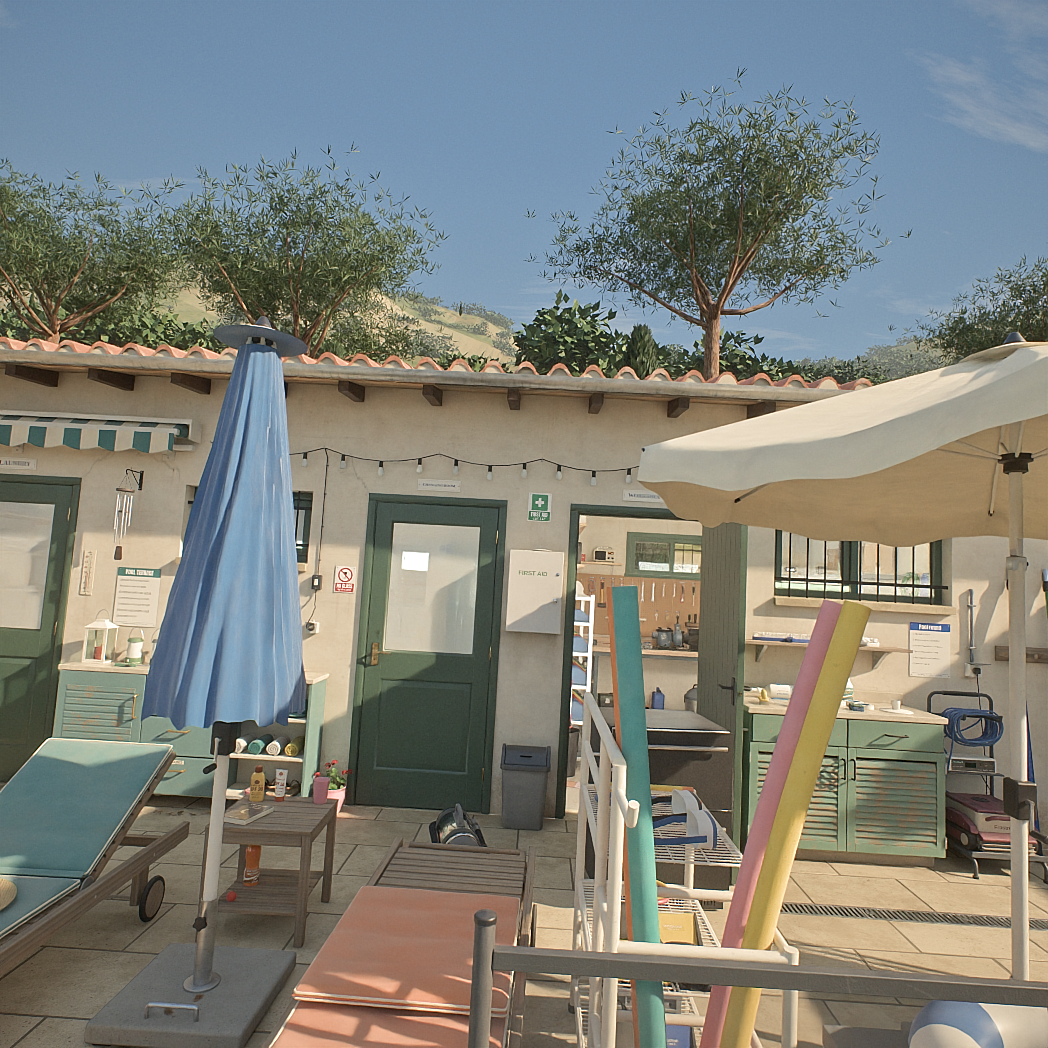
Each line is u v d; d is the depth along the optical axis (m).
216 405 4.812
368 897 2.371
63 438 4.606
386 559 4.693
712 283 20.517
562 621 4.631
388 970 1.934
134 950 2.692
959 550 4.628
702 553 4.634
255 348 2.509
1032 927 3.333
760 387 4.165
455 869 2.880
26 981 2.456
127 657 4.519
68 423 4.617
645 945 1.525
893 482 3.063
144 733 4.295
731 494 2.980
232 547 2.340
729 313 18.690
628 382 4.184
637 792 1.614
